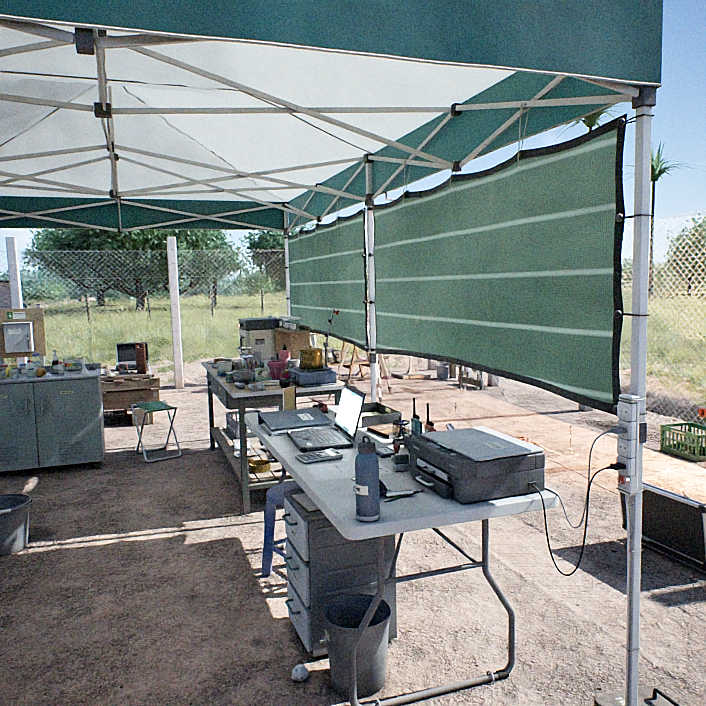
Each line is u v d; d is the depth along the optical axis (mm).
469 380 8781
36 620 2814
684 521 3105
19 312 7988
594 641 2546
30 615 2859
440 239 2974
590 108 2075
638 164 1829
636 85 1809
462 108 2758
